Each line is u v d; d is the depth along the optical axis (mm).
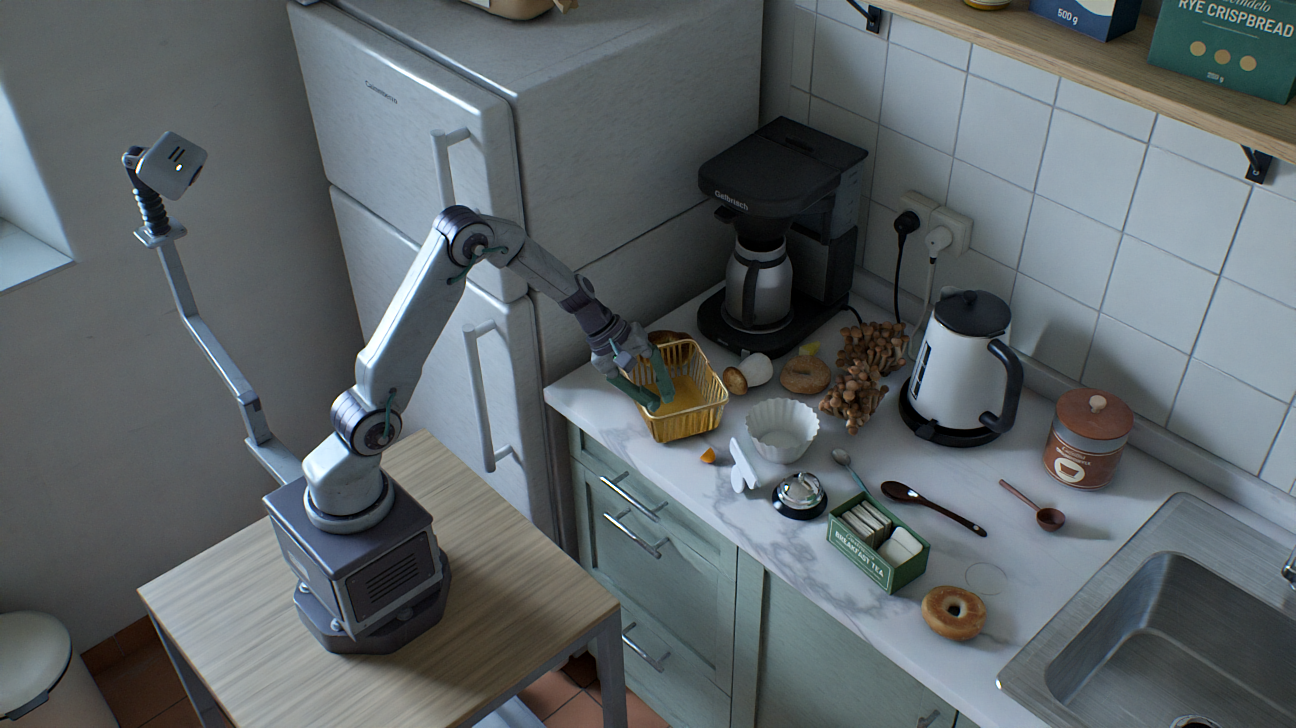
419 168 1949
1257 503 1822
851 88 2046
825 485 1887
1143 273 1796
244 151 2340
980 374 1872
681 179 2121
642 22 1934
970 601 1680
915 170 2029
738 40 2049
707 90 2054
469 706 1715
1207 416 1833
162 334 2407
